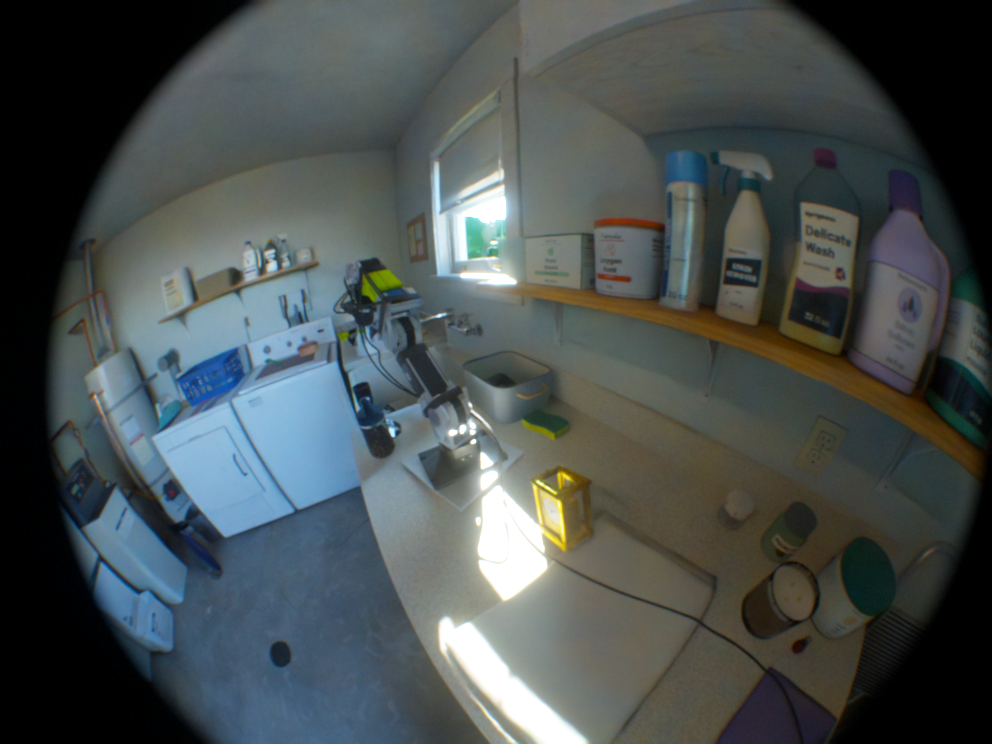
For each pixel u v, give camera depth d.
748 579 0.275
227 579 0.733
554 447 0.635
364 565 1.104
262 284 1.295
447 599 0.318
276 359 1.356
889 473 0.145
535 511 0.472
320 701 0.405
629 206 0.455
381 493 0.504
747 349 0.234
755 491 0.390
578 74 0.187
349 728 0.341
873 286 0.109
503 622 0.275
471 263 1.179
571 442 0.649
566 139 0.485
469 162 0.836
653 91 0.194
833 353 0.180
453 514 0.467
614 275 0.389
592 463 0.579
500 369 0.923
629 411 0.625
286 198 1.148
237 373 1.091
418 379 0.511
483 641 0.244
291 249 1.345
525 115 0.531
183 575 0.542
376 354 1.311
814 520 0.240
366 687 0.545
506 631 0.262
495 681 0.197
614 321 0.602
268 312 1.400
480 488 0.513
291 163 1.034
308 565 1.024
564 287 0.512
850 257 0.125
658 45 0.100
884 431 0.161
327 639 0.694
